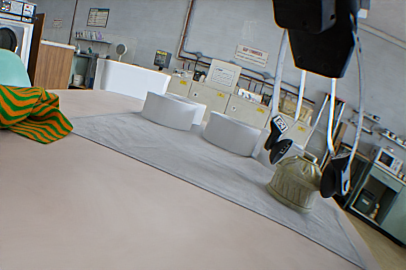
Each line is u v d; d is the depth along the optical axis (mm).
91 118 359
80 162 212
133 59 5129
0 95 214
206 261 128
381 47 1917
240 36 3543
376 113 2292
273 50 3241
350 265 145
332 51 121
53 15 6264
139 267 117
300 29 119
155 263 121
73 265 110
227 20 3590
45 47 2367
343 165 162
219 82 3810
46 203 149
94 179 189
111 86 1163
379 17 1600
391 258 1686
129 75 1151
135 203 170
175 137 367
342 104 2635
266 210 204
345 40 108
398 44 1681
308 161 212
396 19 1371
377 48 1972
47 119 284
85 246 123
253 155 409
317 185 204
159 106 418
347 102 2617
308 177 206
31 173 178
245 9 3301
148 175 217
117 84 1164
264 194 240
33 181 169
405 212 1943
